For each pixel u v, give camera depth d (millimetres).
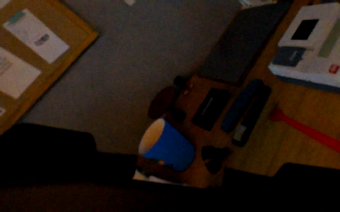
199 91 708
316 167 71
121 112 691
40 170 55
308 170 68
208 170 466
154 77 747
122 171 104
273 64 479
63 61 589
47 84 569
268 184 82
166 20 766
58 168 57
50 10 574
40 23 562
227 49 721
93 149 73
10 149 58
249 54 623
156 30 747
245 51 646
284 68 449
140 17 716
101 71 656
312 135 371
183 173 520
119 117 688
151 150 463
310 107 420
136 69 713
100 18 651
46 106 584
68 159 60
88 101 639
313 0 630
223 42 771
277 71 471
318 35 432
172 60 783
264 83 542
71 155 61
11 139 60
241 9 874
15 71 538
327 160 343
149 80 738
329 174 69
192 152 520
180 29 797
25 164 57
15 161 57
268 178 83
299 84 457
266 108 487
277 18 652
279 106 468
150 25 735
